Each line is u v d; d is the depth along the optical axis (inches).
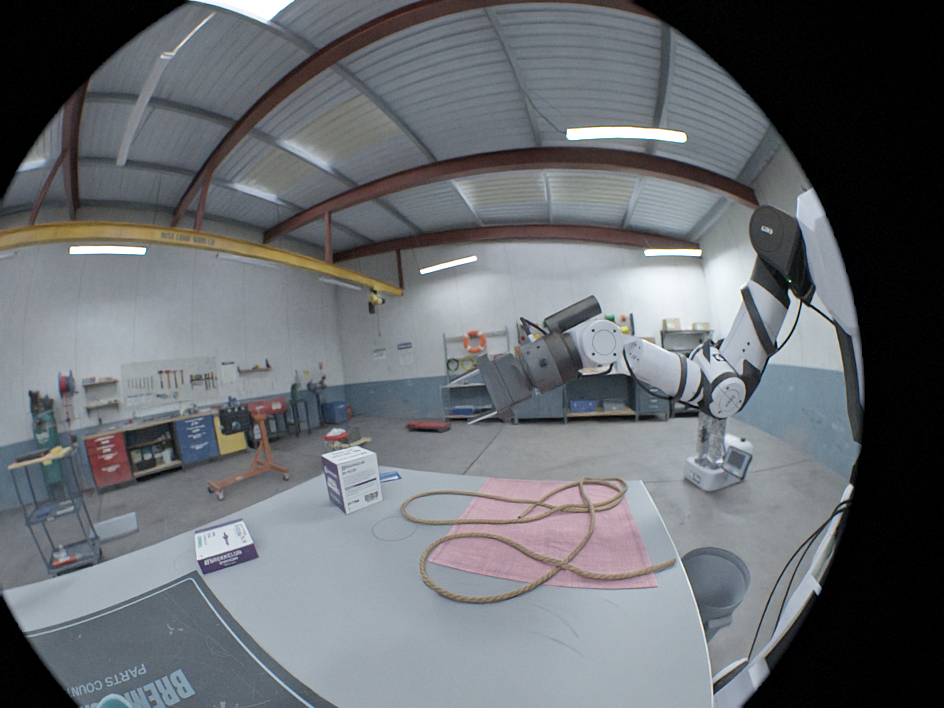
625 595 6.68
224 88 40.68
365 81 57.25
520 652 5.95
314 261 153.20
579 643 5.48
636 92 28.46
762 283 4.87
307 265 148.50
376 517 17.25
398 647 6.99
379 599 9.66
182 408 149.27
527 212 165.11
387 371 271.12
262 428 121.70
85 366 85.48
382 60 45.67
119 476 90.15
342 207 153.12
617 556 9.05
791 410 34.76
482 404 224.94
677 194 75.12
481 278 209.26
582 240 159.00
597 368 167.57
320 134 91.45
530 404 178.22
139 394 122.54
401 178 128.00
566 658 5.07
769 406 54.37
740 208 40.87
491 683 4.95
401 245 237.87
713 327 112.59
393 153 113.23
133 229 57.85
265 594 9.47
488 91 59.42
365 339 280.39
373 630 7.87
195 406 158.11
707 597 15.69
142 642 3.91
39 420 44.75
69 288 65.32
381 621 8.35
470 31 28.11
